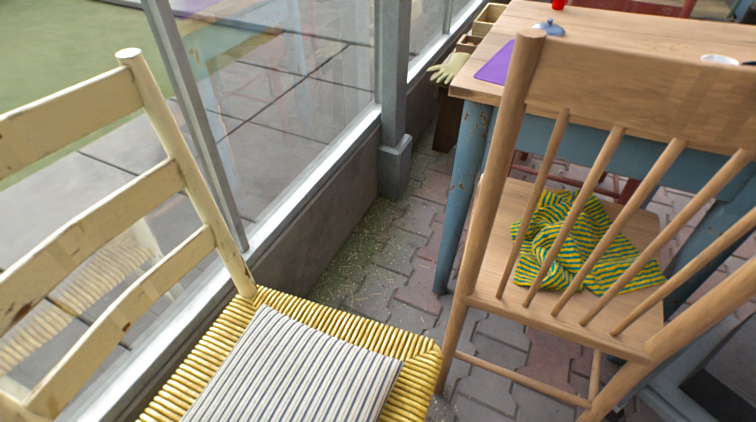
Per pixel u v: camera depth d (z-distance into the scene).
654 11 1.296
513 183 1.019
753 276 0.479
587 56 0.382
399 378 0.656
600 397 0.810
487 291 0.778
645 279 0.787
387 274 1.368
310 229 1.187
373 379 0.609
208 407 0.579
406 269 1.382
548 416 1.023
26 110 0.405
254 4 3.656
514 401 1.052
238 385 0.595
